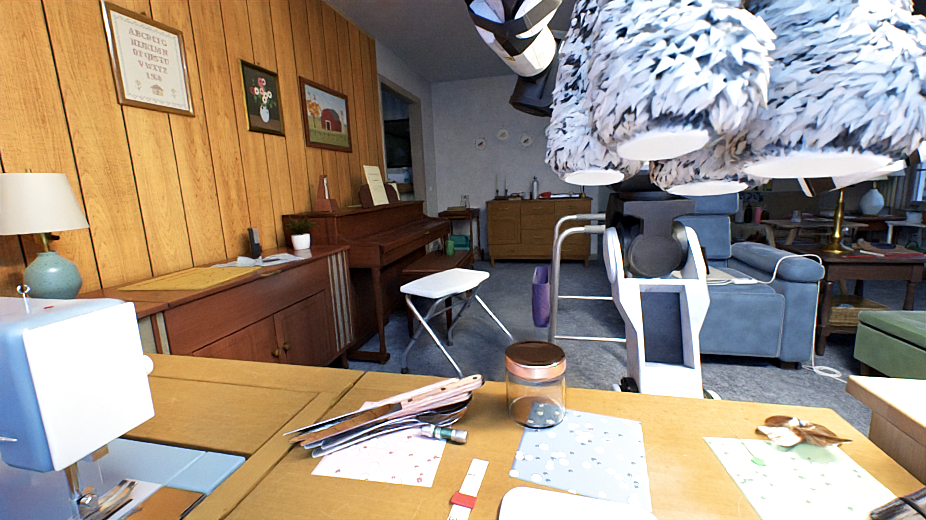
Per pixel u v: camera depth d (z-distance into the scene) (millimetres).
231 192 1837
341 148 2771
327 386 538
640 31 127
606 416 443
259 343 1430
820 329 2048
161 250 1507
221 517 329
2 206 921
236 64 1870
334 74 2712
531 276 4080
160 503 346
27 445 277
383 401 441
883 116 116
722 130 124
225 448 416
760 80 111
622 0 144
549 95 716
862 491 326
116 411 318
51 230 964
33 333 268
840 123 122
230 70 1835
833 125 124
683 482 344
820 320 2146
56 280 1001
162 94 1507
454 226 5135
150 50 1462
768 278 1978
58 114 1195
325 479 365
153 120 1479
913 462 399
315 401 501
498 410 464
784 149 140
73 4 1234
